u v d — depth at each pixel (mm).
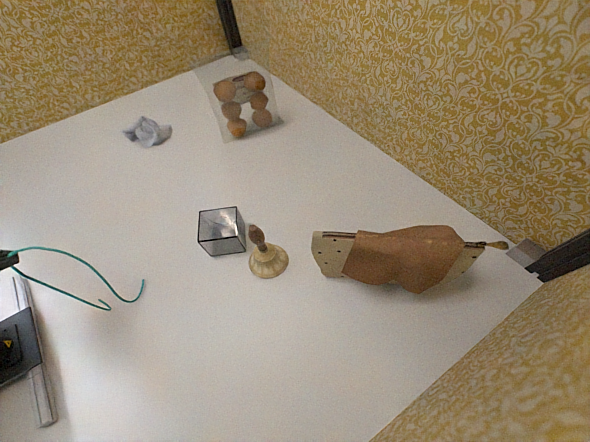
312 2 630
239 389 463
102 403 465
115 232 653
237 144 790
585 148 384
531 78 387
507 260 552
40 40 754
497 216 566
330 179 696
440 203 635
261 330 511
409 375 457
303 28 705
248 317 526
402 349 479
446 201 637
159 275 585
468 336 483
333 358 478
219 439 429
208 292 558
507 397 254
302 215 643
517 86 406
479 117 477
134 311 547
